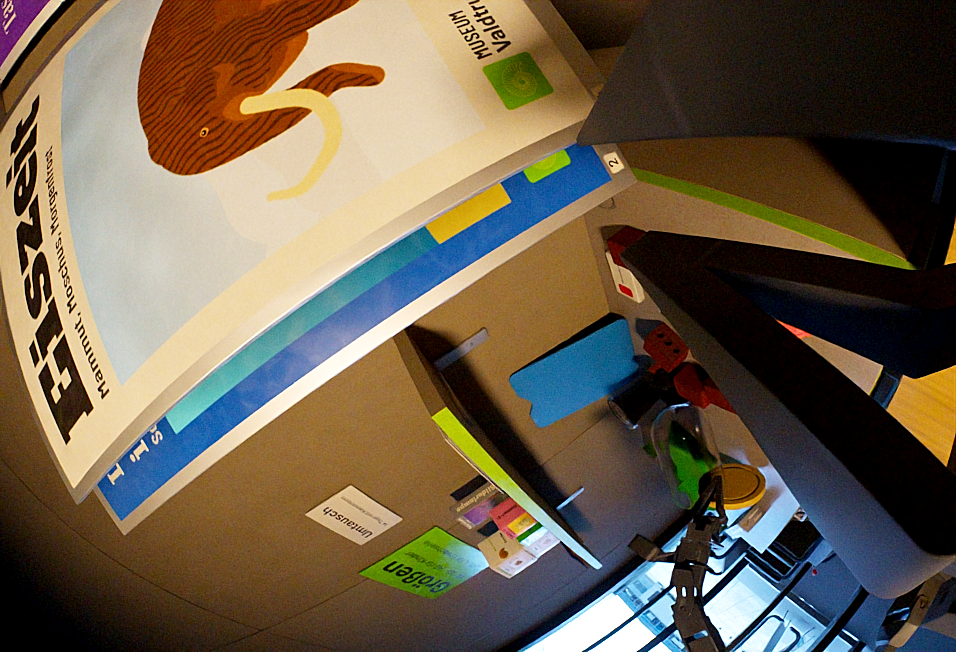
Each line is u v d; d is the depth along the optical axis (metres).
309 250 0.255
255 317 0.238
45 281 0.135
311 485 0.653
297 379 0.283
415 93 0.286
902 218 0.345
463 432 0.506
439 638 1.266
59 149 0.136
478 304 0.733
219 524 0.533
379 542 0.824
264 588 0.648
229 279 0.230
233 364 0.261
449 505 0.913
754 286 0.063
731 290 0.061
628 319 0.887
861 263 0.055
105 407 0.167
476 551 1.066
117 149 0.179
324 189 0.260
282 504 0.622
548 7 0.332
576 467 1.173
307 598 0.748
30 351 0.115
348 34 0.265
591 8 0.451
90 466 0.146
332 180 0.262
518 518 0.756
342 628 0.884
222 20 0.216
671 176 0.559
